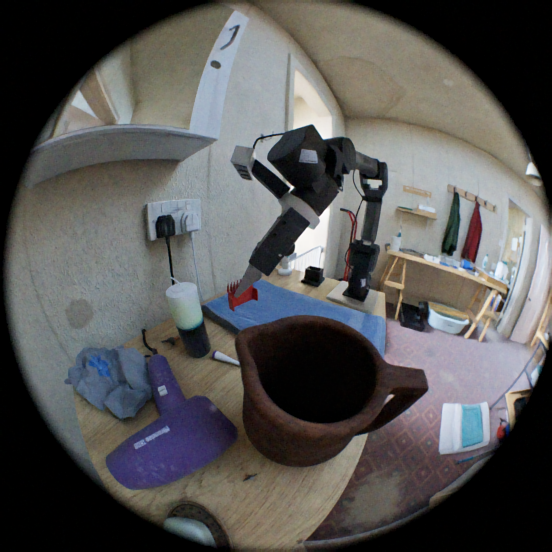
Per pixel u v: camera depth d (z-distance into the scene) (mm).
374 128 1333
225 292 529
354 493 208
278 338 131
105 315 225
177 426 94
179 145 213
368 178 394
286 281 629
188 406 124
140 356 206
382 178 354
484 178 609
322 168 172
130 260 276
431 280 1567
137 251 288
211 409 128
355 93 880
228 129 384
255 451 129
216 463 100
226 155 423
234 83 294
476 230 904
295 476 93
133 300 296
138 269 299
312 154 153
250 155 163
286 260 670
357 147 1579
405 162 1315
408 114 858
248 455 121
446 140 798
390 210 1661
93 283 194
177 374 228
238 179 500
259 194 613
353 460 104
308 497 59
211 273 513
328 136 1163
